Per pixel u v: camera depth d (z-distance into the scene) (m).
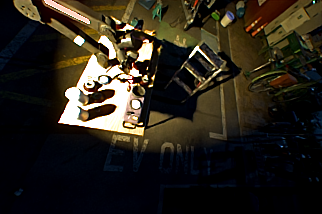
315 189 2.304
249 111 2.433
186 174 1.448
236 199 1.639
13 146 0.926
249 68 3.034
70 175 1.011
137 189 1.185
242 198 1.639
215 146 1.773
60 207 0.931
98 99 0.579
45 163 0.971
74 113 0.444
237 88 2.511
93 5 1.637
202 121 1.818
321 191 2.369
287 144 2.661
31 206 0.872
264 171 1.794
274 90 2.503
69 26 0.423
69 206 0.953
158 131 1.468
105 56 0.565
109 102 0.624
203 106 1.925
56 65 1.222
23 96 1.040
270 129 2.556
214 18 3.006
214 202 1.487
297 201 2.176
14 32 1.158
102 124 0.579
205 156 1.644
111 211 1.051
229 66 2.646
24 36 1.182
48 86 1.139
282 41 3.147
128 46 0.509
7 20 1.165
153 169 1.306
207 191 1.493
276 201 1.948
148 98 0.728
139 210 1.139
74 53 1.334
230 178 1.707
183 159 1.491
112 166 1.156
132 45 0.504
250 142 2.142
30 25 1.235
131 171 1.211
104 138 1.201
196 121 1.768
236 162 1.853
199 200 1.414
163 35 2.047
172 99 1.708
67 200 0.958
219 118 1.996
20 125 0.978
